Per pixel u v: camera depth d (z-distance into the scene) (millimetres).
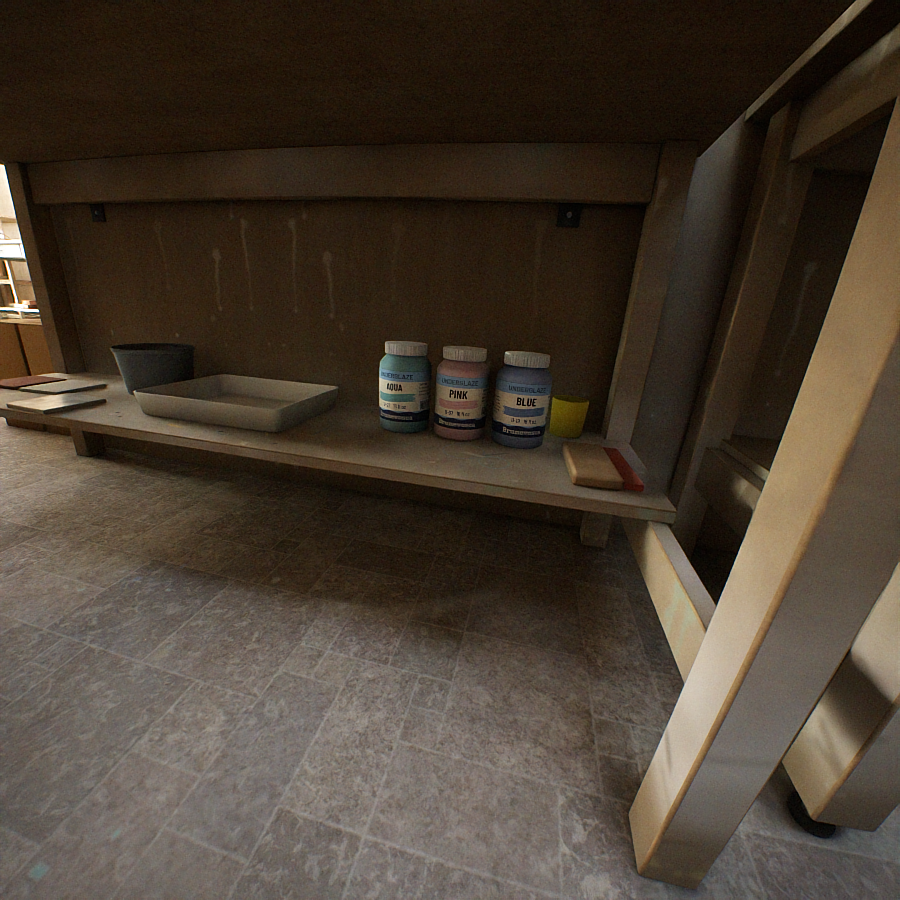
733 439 678
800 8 303
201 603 582
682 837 288
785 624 213
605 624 599
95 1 346
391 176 675
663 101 467
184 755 382
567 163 612
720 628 260
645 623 606
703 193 632
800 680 222
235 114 577
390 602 615
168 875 295
